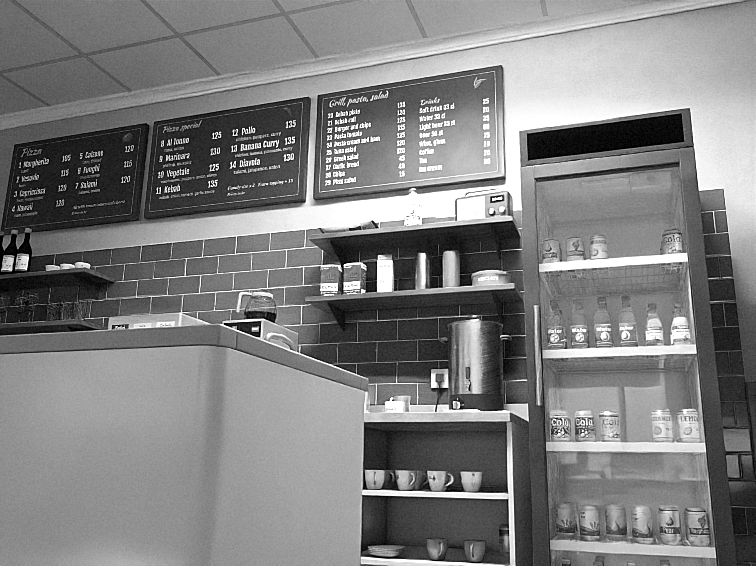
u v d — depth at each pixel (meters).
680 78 3.220
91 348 1.047
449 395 2.943
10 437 1.054
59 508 0.996
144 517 0.949
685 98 3.190
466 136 3.452
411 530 3.095
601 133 2.601
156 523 0.941
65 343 1.064
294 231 3.679
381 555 2.621
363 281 3.327
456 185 3.449
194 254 3.847
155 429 0.977
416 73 3.678
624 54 3.335
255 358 1.073
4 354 1.098
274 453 1.110
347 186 3.599
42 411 1.047
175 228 3.936
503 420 2.508
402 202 3.521
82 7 3.455
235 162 3.864
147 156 4.129
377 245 3.427
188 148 3.994
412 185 3.482
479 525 3.008
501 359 2.948
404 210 3.507
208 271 3.791
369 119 3.654
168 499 0.944
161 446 0.967
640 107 3.247
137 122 4.219
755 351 2.848
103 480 0.984
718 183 3.054
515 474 2.536
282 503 1.124
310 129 3.806
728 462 2.780
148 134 4.157
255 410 1.062
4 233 4.176
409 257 3.434
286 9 3.440
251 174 3.810
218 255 3.798
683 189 2.453
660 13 3.312
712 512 2.190
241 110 3.938
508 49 3.539
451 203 3.435
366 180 3.572
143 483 0.962
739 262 2.949
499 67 3.486
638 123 2.565
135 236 4.013
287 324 3.559
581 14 3.412
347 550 1.363
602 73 3.347
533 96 3.433
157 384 0.994
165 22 3.555
